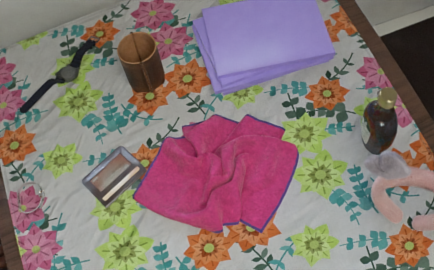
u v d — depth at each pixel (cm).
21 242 101.3
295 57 109.8
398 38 132.5
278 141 103.0
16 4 134.8
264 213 99.7
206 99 111.6
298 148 105.0
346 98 108.9
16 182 107.1
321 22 113.1
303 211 99.4
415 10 202.5
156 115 111.0
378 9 193.6
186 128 108.1
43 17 142.0
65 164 107.9
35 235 101.7
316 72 112.2
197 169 102.4
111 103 113.2
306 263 95.1
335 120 107.0
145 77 108.6
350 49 114.0
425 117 105.6
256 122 107.4
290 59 109.7
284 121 107.8
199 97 111.9
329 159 103.4
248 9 116.2
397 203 98.3
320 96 109.6
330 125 106.6
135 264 97.7
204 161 102.4
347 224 97.5
